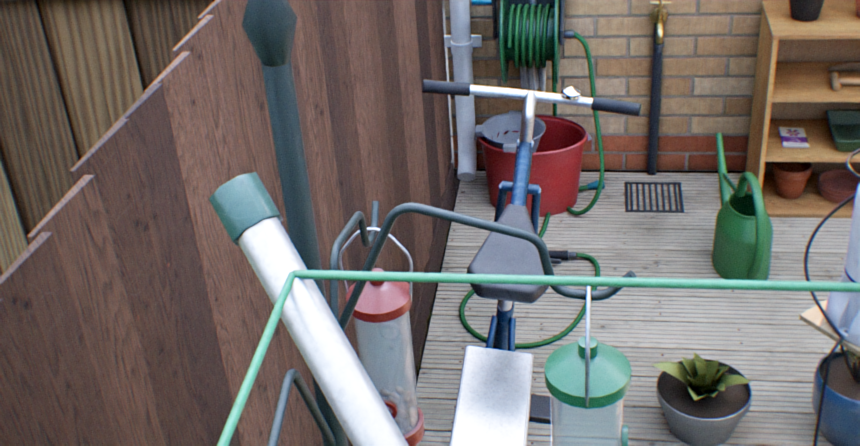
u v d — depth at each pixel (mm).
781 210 3660
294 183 832
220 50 1451
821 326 2023
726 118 3815
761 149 3524
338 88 2125
